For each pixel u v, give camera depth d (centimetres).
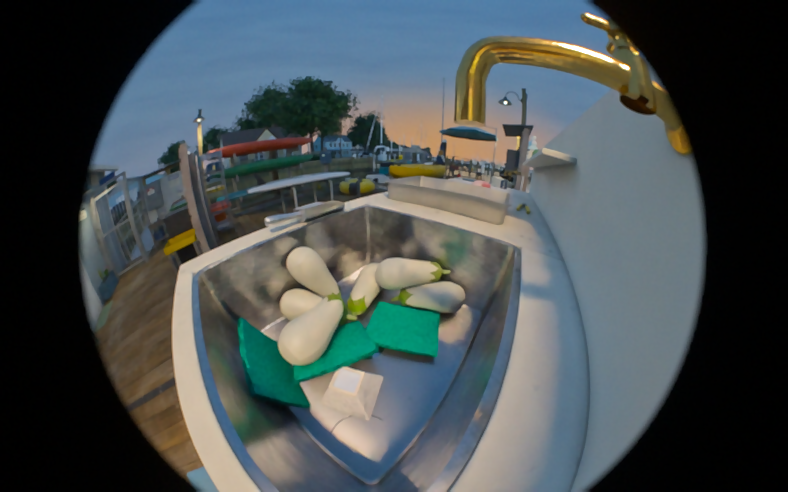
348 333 31.8
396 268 38.7
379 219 51.1
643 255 5.2
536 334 13.7
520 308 17.3
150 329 51.6
